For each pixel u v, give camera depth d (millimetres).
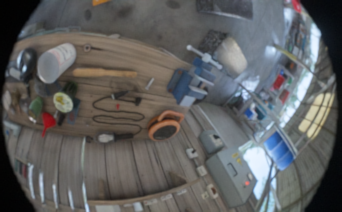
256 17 985
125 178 493
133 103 516
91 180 372
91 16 547
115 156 571
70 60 216
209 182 693
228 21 1046
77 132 483
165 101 588
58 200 136
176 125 651
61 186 217
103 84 384
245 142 1632
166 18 882
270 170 1302
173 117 679
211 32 1113
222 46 991
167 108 632
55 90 267
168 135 701
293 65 2413
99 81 367
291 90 2851
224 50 1039
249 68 1964
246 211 466
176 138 958
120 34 847
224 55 1093
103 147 571
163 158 731
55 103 220
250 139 1883
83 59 275
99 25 669
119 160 565
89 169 413
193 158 829
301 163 805
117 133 625
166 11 817
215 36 1046
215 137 1026
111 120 535
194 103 1438
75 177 321
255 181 638
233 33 1219
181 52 1260
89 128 505
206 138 1019
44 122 272
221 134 1438
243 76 2086
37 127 281
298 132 1761
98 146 556
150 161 665
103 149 561
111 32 788
